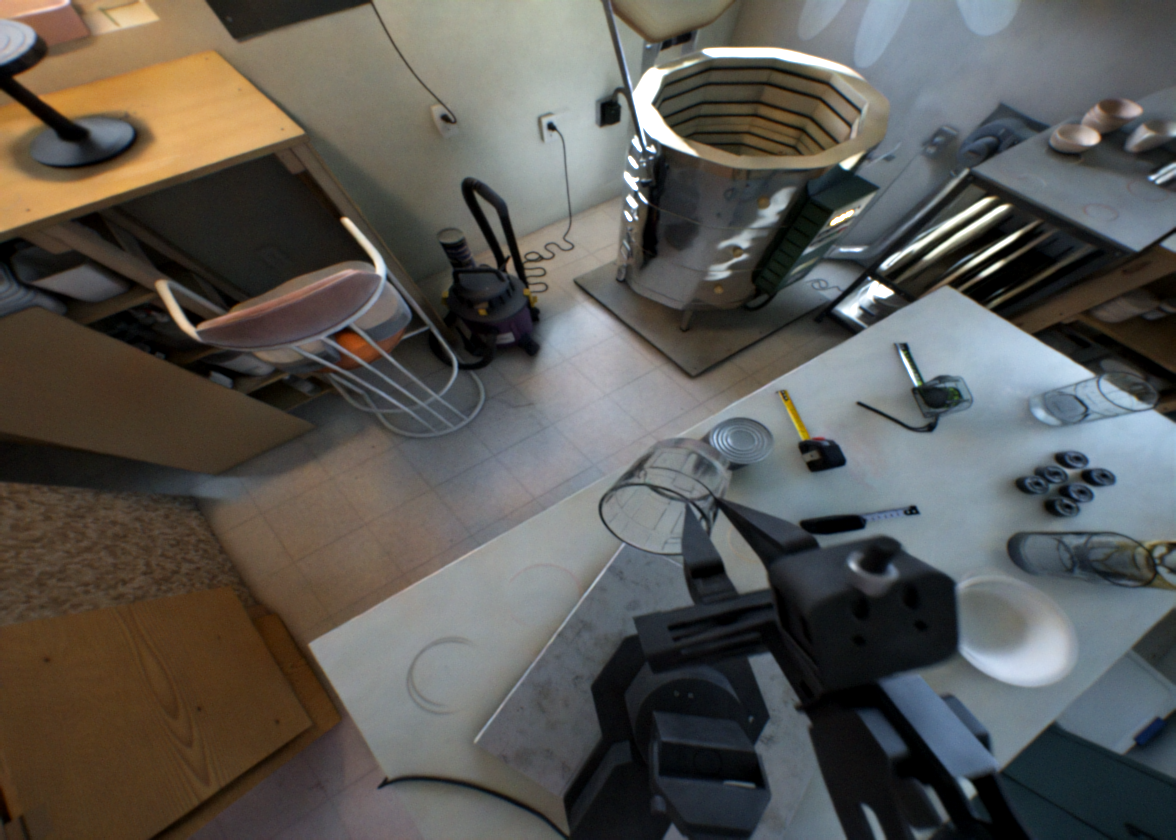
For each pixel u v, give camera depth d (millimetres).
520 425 1789
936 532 599
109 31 943
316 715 1288
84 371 1102
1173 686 1283
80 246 883
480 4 1261
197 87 984
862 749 139
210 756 954
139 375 1189
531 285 2099
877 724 141
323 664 530
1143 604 561
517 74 1496
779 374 1894
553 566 579
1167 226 1072
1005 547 591
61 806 726
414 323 2002
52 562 1072
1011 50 1280
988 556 586
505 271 1690
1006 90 1348
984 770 132
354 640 542
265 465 1713
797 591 125
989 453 648
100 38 945
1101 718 1253
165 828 824
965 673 528
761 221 1233
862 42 1526
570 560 582
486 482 1687
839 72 1221
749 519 253
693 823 325
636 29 1088
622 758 447
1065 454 633
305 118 1277
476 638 543
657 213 1313
